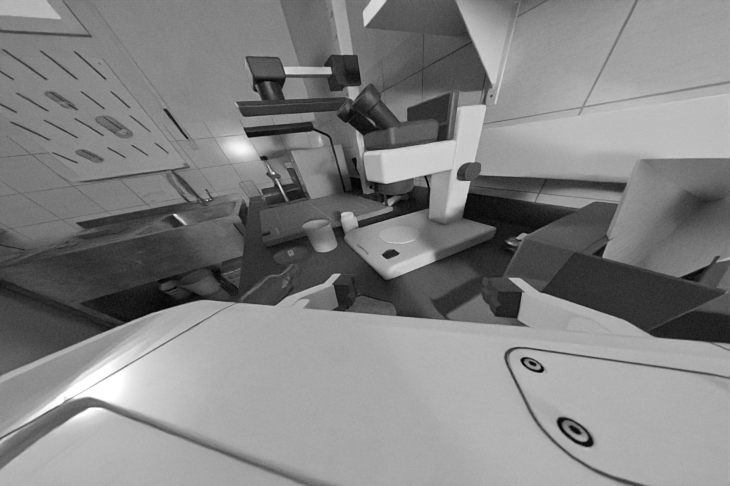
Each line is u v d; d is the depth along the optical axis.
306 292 0.089
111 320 0.961
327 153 0.958
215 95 1.057
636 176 0.210
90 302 0.903
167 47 0.903
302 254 0.480
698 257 0.131
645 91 0.267
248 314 0.063
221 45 0.971
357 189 1.147
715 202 0.201
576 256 0.134
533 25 0.323
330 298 0.096
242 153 1.254
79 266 0.778
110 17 0.800
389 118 0.237
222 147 1.192
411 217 0.516
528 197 0.453
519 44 0.347
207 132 1.124
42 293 0.784
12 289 0.752
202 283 1.231
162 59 0.915
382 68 0.633
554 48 0.316
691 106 0.224
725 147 0.219
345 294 0.098
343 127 1.051
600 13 0.267
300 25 0.925
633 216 0.175
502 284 0.082
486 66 0.368
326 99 0.431
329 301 0.096
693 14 0.220
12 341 0.796
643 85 0.266
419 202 0.749
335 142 1.237
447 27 0.375
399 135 0.255
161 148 1.040
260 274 0.420
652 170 0.224
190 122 1.071
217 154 1.200
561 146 0.331
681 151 0.242
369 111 0.227
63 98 0.847
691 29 0.225
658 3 0.233
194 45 0.934
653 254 0.155
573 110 0.330
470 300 0.261
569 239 0.203
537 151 0.362
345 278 0.103
